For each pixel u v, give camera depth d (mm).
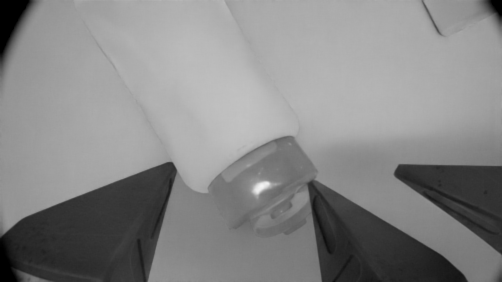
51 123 127
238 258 139
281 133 76
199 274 138
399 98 140
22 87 124
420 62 139
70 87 127
